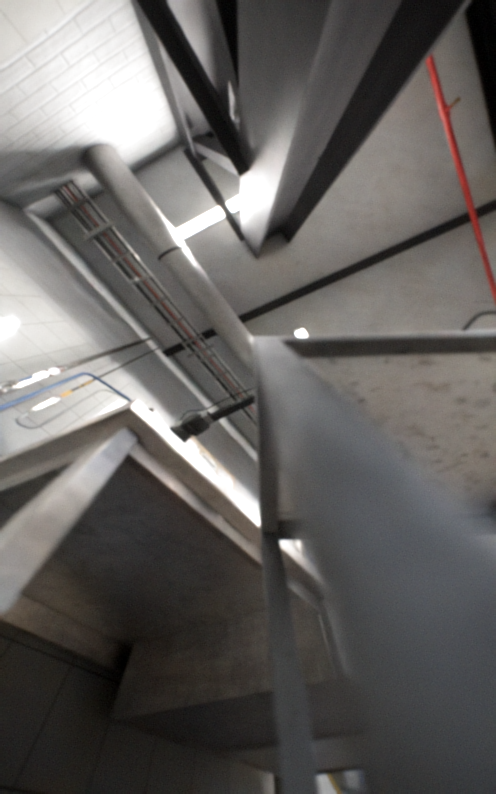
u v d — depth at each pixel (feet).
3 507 1.725
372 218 7.714
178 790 2.455
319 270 8.318
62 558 1.977
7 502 1.705
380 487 0.195
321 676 1.820
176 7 3.805
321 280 7.950
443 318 9.049
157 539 1.893
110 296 8.033
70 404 4.146
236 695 1.914
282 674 0.960
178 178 7.232
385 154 7.065
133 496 1.697
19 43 3.616
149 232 6.518
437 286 8.582
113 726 2.343
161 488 1.496
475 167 7.217
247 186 4.298
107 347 6.109
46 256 6.248
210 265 8.209
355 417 0.316
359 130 2.989
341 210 7.615
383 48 2.221
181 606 2.306
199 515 1.601
